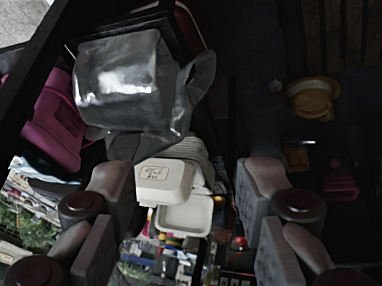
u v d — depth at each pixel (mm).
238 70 1091
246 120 1295
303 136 1178
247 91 1151
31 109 425
